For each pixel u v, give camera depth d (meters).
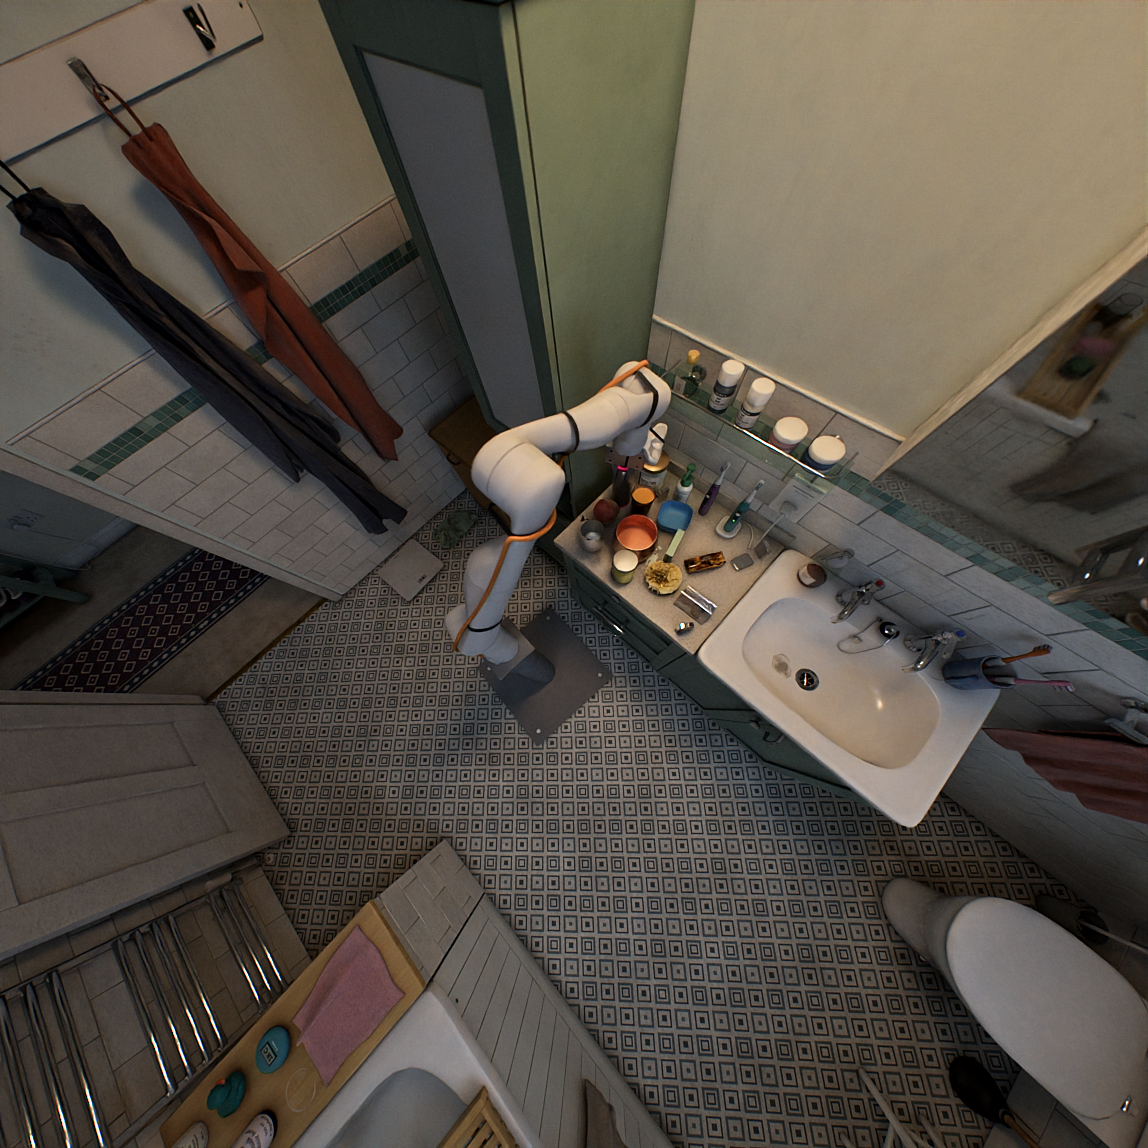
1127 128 0.335
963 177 0.414
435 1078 1.241
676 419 1.000
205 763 1.615
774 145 0.499
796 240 0.555
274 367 1.172
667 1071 1.285
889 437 0.656
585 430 0.505
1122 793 0.774
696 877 1.467
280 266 1.035
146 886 1.144
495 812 1.618
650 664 1.629
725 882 1.452
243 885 1.524
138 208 0.816
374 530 1.727
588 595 1.496
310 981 1.011
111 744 1.402
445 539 2.050
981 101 0.374
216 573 2.204
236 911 1.368
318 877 1.599
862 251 0.514
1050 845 1.227
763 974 1.347
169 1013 1.052
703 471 1.076
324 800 1.706
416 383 1.561
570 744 1.684
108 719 1.452
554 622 1.881
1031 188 0.390
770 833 1.492
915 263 0.487
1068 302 0.392
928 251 0.472
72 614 2.213
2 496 1.926
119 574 2.282
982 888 1.369
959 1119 1.181
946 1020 1.260
